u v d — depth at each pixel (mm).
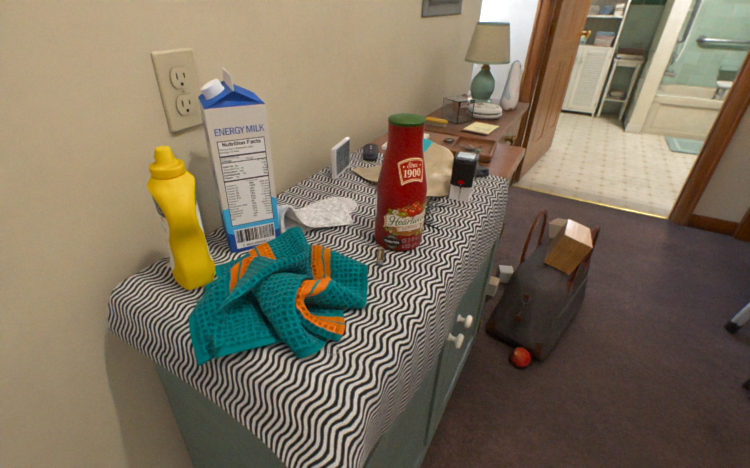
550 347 1442
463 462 1149
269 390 418
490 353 1504
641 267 2002
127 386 652
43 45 431
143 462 730
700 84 4202
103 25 477
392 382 447
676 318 1683
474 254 715
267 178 585
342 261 569
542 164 3232
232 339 444
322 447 372
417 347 502
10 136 428
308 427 388
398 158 559
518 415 1281
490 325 1541
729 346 1550
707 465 1151
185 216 483
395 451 728
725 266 2019
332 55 896
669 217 2445
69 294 529
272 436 408
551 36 2401
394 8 1086
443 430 1234
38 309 500
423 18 1268
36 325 503
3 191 436
